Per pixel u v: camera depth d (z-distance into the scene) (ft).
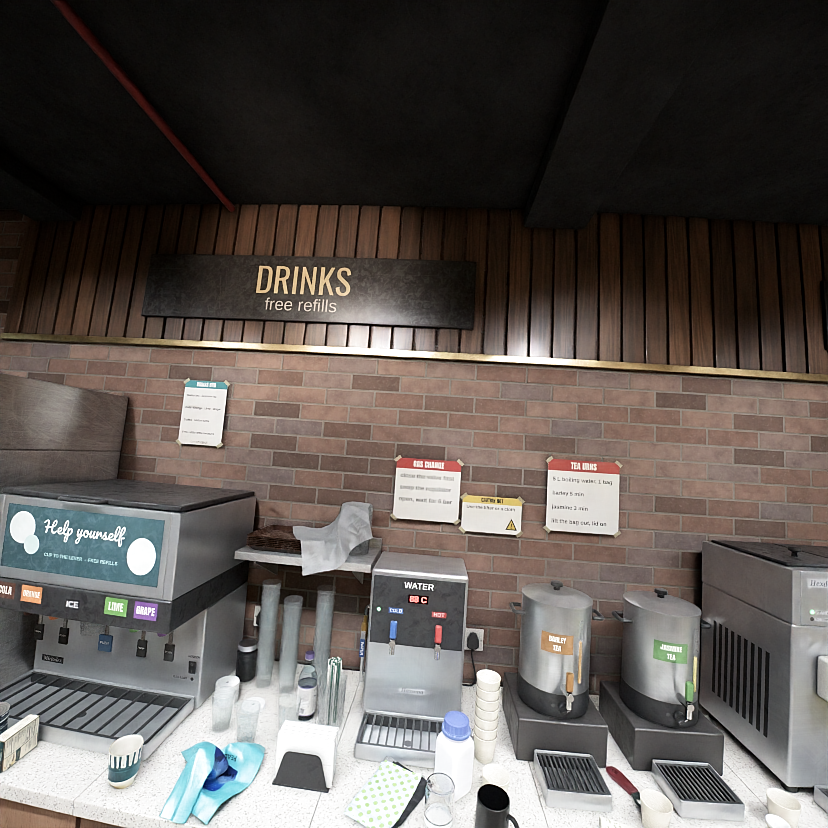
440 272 5.701
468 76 3.764
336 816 3.035
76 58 3.733
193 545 3.976
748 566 4.124
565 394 5.508
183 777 3.063
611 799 3.211
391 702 4.217
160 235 6.211
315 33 3.434
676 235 5.600
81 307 6.126
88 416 5.184
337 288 5.782
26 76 3.938
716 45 3.232
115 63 3.635
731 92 3.648
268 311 5.815
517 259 5.714
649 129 4.189
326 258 5.851
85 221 6.304
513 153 4.723
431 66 3.688
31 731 3.339
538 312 5.605
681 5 2.732
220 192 5.607
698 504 5.215
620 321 5.573
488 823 2.831
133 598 3.688
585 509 5.234
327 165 5.159
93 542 3.776
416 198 5.733
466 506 5.346
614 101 3.592
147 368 5.989
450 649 4.228
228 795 3.045
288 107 4.264
